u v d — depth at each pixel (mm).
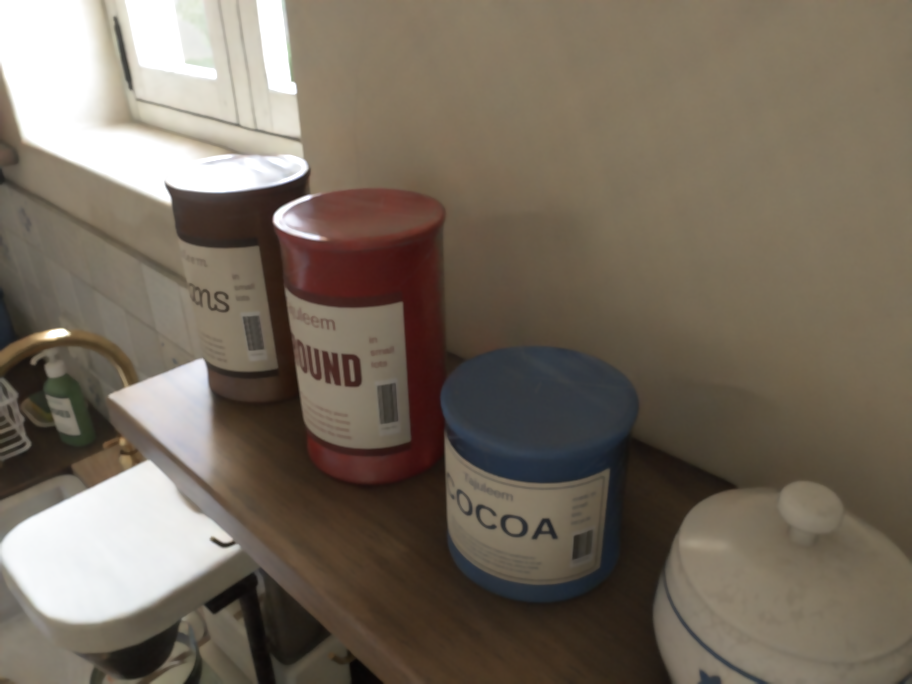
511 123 443
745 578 248
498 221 480
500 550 331
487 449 306
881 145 306
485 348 535
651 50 363
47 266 1283
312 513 399
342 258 353
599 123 400
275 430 470
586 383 345
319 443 420
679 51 354
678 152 373
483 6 427
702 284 390
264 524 392
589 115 402
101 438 1323
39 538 639
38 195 1211
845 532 262
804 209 338
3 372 885
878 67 297
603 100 393
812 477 384
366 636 330
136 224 943
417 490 415
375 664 333
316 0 532
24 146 1170
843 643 230
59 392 1245
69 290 1240
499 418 320
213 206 431
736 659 243
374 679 873
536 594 339
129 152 1069
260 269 453
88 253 1091
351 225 370
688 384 419
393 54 495
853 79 305
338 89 550
